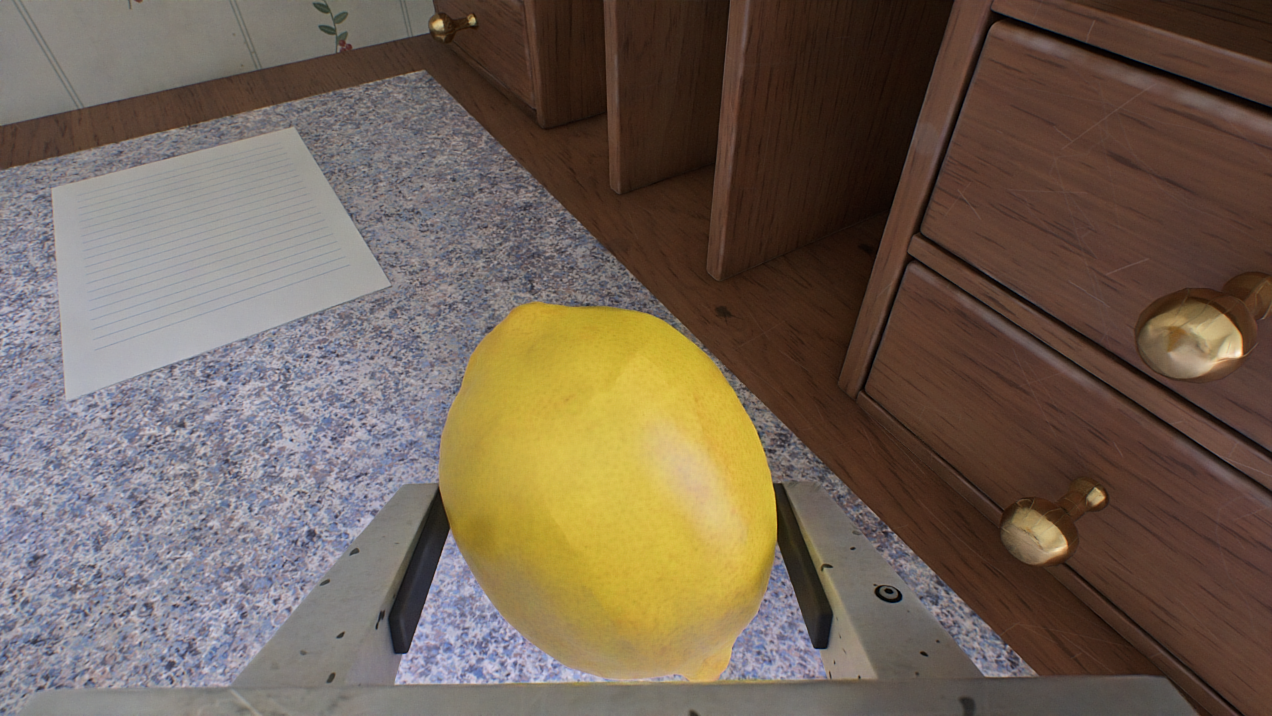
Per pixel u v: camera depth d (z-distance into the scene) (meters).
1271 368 0.160
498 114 0.497
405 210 0.408
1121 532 0.210
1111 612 0.226
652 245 0.382
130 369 0.315
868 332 0.274
